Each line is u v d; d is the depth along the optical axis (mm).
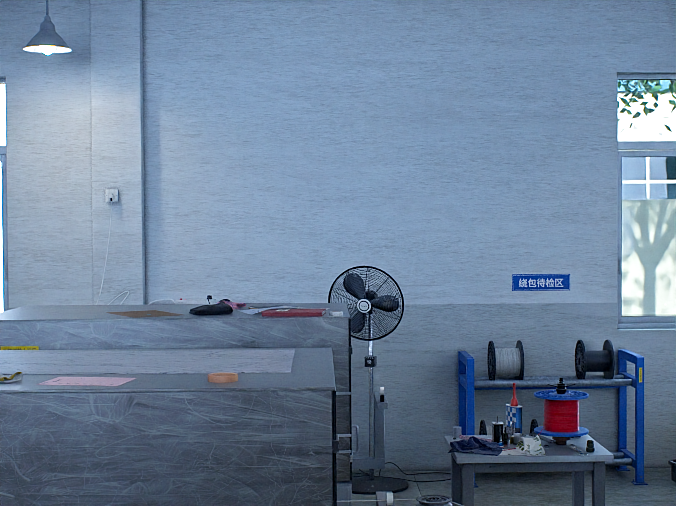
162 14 8169
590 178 8247
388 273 8240
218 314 5064
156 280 8215
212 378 2862
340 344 4890
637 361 7761
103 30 8047
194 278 8219
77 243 8200
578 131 8237
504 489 7681
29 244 8195
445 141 8224
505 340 8266
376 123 8213
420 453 8276
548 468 5149
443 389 8267
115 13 8045
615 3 8218
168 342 4878
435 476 8100
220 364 3214
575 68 8225
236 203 8211
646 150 8400
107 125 8064
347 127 8210
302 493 2772
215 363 3239
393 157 8220
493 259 8250
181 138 8193
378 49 8200
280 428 2767
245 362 3257
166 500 2767
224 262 8220
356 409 8261
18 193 8184
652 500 7331
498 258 8250
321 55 8194
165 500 2767
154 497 2767
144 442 2763
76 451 2761
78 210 8194
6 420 2756
